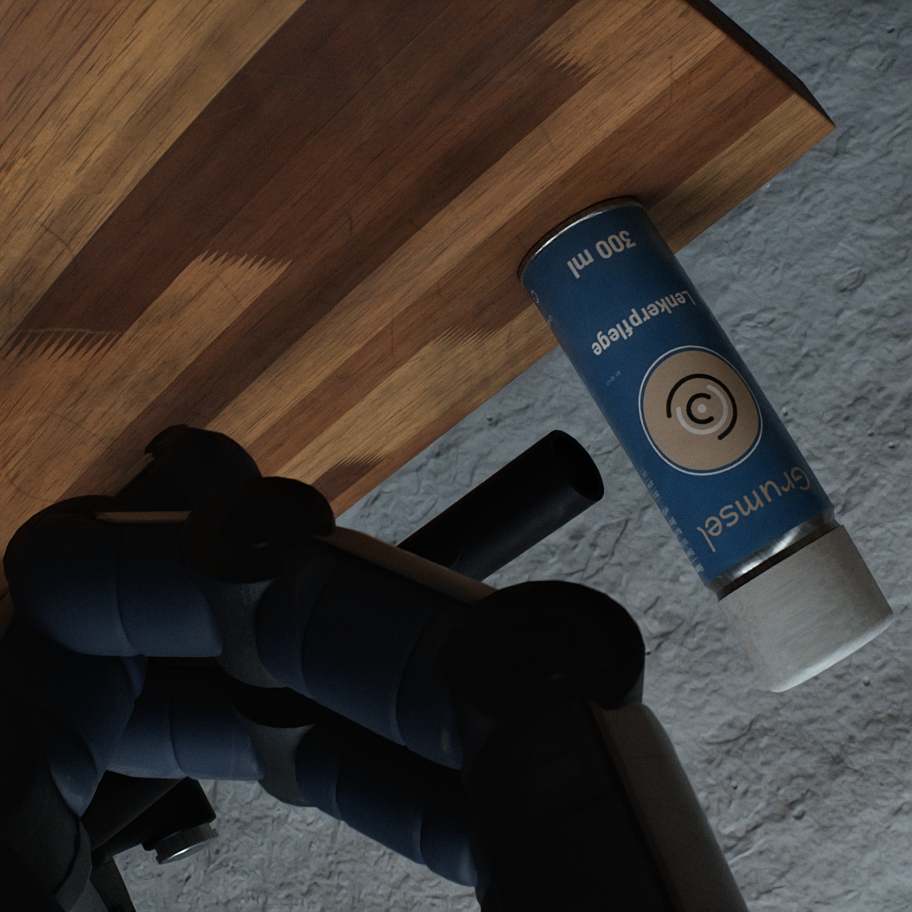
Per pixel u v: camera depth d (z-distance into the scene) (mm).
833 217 786
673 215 498
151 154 272
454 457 952
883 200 765
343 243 368
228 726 130
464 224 401
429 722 104
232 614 115
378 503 996
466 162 360
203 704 131
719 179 486
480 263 439
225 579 112
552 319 455
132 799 397
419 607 107
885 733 728
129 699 127
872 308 766
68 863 114
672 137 422
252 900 1081
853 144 777
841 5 779
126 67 239
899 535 740
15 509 415
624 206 447
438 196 372
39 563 118
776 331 807
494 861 92
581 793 89
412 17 276
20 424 359
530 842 88
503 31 302
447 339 494
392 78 297
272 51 261
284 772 132
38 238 277
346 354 452
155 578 116
